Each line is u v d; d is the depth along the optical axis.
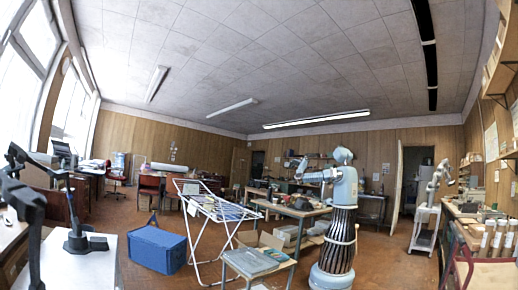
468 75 1.453
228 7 1.620
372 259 2.051
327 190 3.072
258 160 9.429
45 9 0.673
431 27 1.079
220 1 1.531
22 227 0.333
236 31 2.030
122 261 1.403
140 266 1.440
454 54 1.286
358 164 4.688
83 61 2.344
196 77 3.394
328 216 4.450
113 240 0.873
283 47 2.267
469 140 2.110
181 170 4.176
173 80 3.553
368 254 2.241
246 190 4.840
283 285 1.564
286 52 2.372
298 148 6.478
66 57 1.570
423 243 1.920
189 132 7.182
